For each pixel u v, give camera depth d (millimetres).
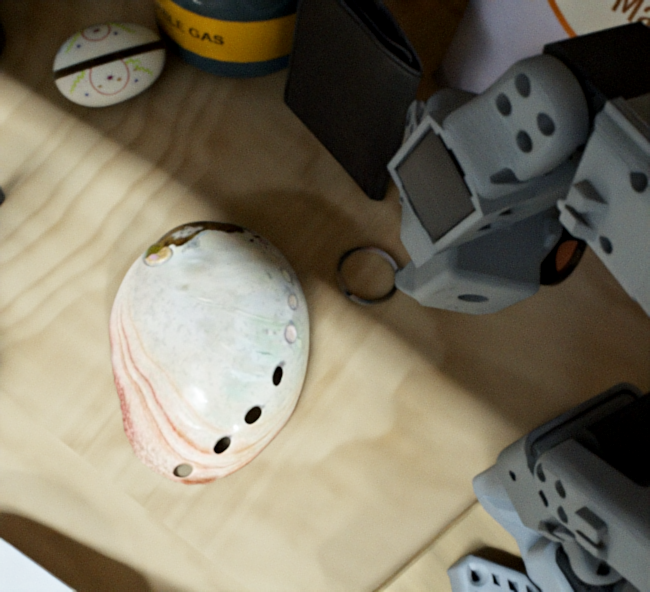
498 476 264
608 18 258
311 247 381
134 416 354
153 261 357
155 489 355
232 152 392
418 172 199
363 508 354
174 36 375
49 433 359
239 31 352
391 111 316
